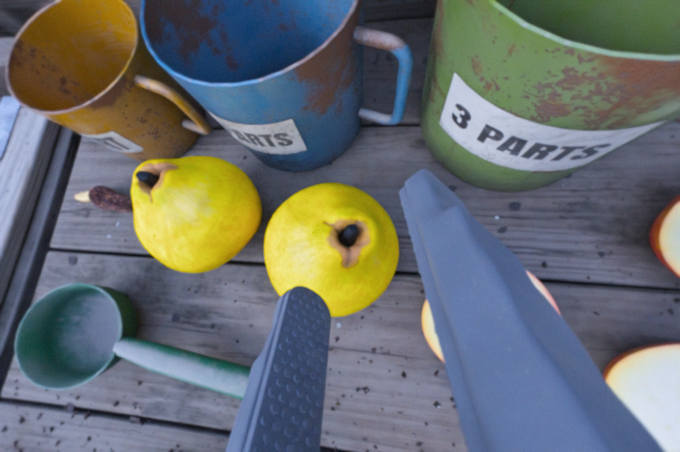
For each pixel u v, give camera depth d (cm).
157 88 21.0
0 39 31.0
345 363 23.1
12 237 29.5
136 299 27.2
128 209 27.5
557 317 5.9
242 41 25.7
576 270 22.2
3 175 31.0
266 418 9.0
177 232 19.0
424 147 26.4
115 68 28.9
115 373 25.8
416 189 9.5
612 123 13.6
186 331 25.7
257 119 18.3
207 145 30.0
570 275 22.2
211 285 26.4
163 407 24.4
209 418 23.7
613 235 22.4
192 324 25.8
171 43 19.7
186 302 26.4
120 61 28.6
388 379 22.4
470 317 5.1
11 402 26.9
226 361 22.5
